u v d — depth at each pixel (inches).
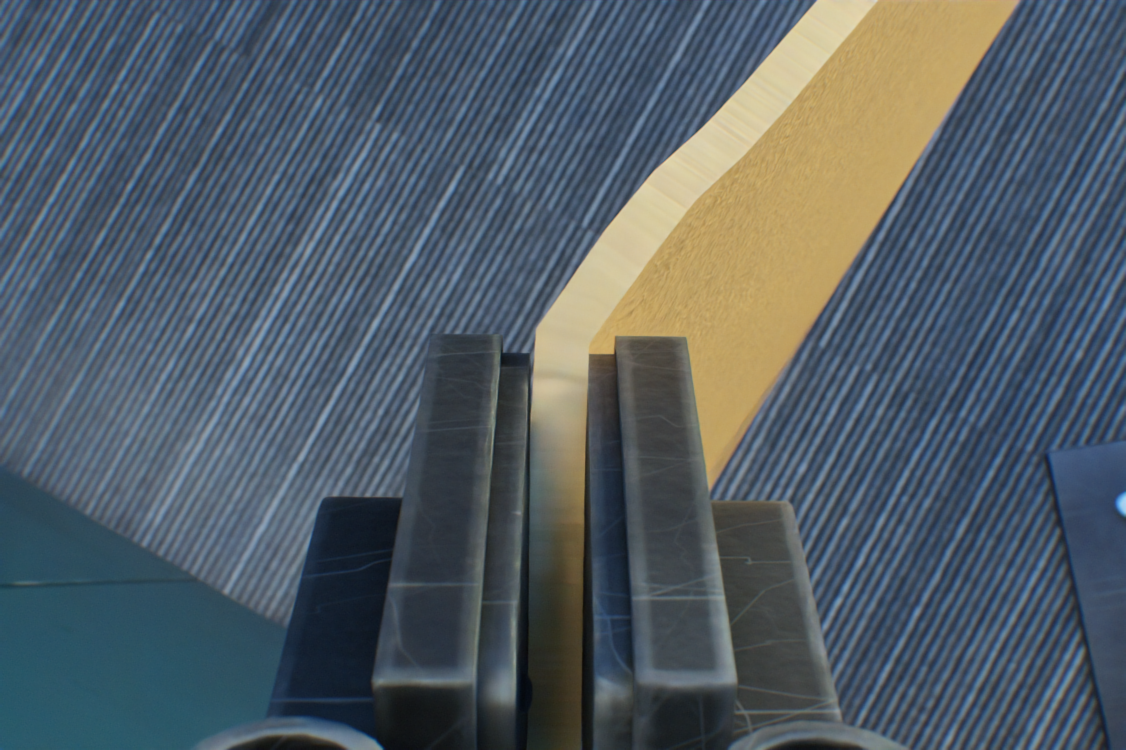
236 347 48.44
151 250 49.18
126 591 37.36
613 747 3.11
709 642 3.06
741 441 46.19
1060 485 44.45
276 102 49.28
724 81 47.61
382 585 3.72
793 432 46.04
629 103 47.88
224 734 2.95
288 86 49.30
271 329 48.38
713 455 14.00
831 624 45.22
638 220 4.29
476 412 3.84
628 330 4.63
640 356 4.11
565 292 4.18
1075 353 45.34
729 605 3.67
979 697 44.47
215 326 48.61
